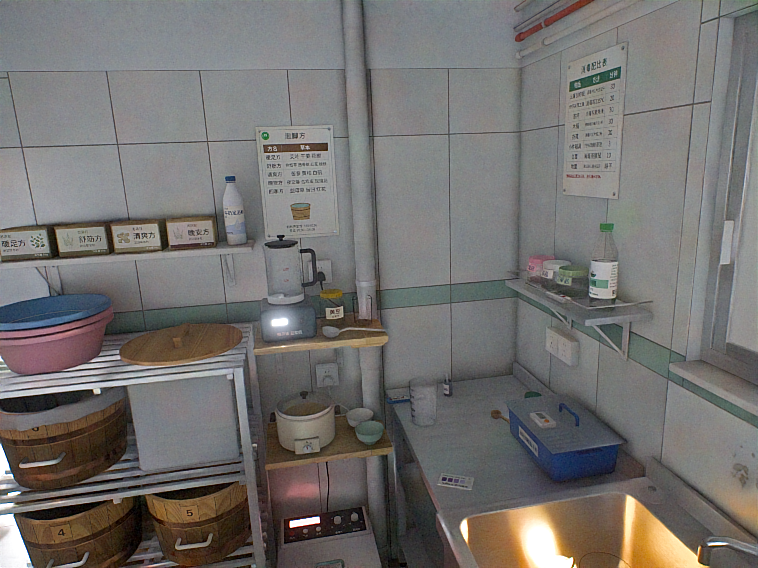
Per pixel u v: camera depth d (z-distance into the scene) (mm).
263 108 1835
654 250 1339
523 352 2169
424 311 2120
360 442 1916
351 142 1861
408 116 1938
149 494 1688
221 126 1822
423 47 1899
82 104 1725
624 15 1384
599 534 1377
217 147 1834
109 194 1800
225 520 1718
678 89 1214
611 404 1581
